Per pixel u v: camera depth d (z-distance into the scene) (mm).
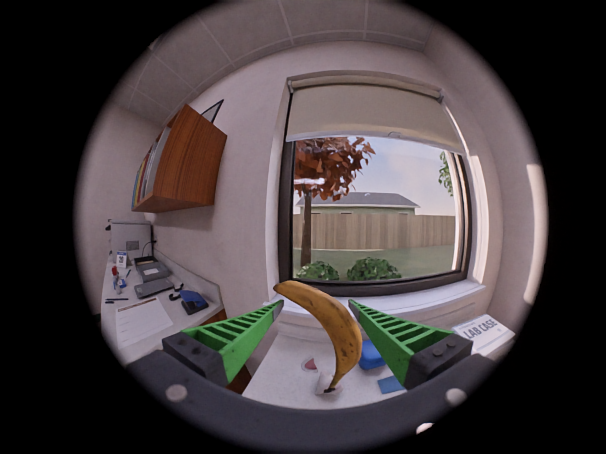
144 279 276
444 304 217
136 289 190
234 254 387
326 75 379
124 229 333
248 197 381
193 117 237
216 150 388
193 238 448
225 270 397
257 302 366
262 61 457
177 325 188
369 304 330
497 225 173
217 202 413
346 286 406
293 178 473
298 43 383
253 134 394
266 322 77
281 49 425
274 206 425
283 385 134
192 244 449
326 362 210
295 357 228
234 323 60
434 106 297
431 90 259
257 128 393
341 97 396
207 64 357
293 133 427
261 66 448
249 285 373
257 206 373
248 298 373
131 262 352
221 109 470
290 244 464
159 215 592
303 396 108
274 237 425
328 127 401
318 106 414
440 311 233
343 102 393
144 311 143
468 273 270
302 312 314
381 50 283
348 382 139
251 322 68
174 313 228
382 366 163
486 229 204
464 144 256
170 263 497
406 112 334
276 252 438
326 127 402
